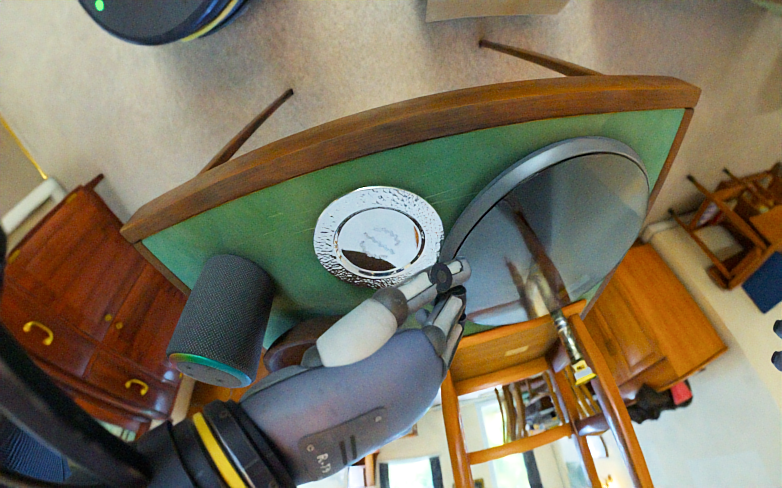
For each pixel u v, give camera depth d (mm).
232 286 228
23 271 352
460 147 210
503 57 715
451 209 257
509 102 184
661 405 984
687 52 646
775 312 745
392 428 103
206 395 1260
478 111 188
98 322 612
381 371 99
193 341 175
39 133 481
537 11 492
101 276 660
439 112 186
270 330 387
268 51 616
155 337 876
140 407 685
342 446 84
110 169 708
